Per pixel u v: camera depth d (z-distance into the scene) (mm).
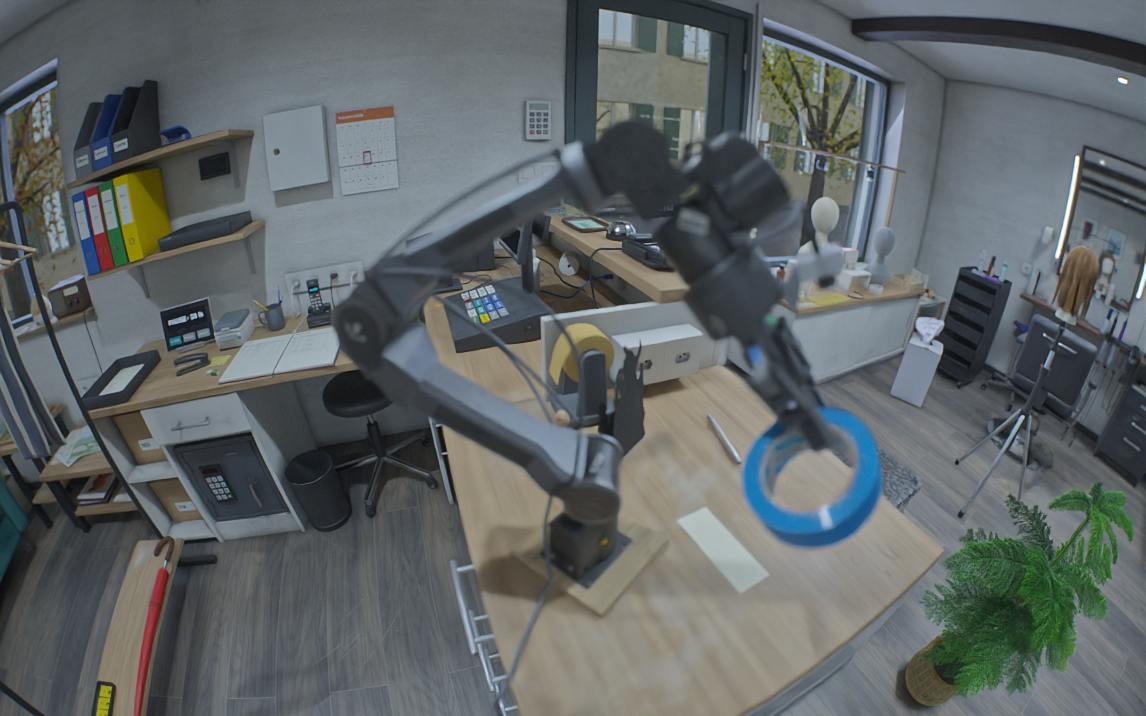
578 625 430
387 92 1399
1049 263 2107
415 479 1811
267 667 934
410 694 979
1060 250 1979
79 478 1304
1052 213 1989
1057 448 1835
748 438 732
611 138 280
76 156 728
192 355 1142
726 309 306
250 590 1171
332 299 1550
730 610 442
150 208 1048
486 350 1002
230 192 1295
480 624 1230
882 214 2922
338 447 1953
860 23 1917
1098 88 1101
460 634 1189
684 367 848
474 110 1569
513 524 560
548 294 1336
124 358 1115
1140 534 1023
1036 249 2194
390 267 334
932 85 2477
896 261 3184
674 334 825
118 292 1185
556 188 306
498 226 322
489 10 1386
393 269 327
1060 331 1164
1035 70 1445
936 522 1520
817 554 504
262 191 1357
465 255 338
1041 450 1799
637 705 345
